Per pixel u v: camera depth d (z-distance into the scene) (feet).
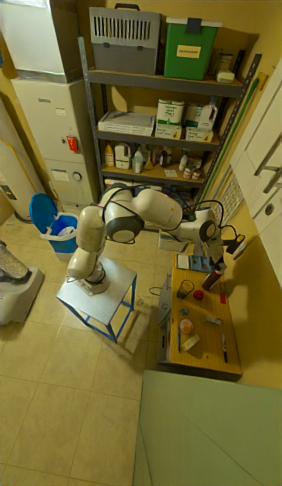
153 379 2.640
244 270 2.959
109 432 4.130
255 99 3.437
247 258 2.924
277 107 1.400
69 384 4.639
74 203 6.982
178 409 1.257
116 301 3.218
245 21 3.967
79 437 4.053
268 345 2.201
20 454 3.844
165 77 3.943
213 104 4.619
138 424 3.846
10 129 5.693
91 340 5.319
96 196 7.058
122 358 5.074
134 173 5.951
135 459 3.577
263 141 1.523
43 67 3.923
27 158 6.643
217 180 4.896
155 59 3.806
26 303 5.525
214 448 0.765
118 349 5.211
